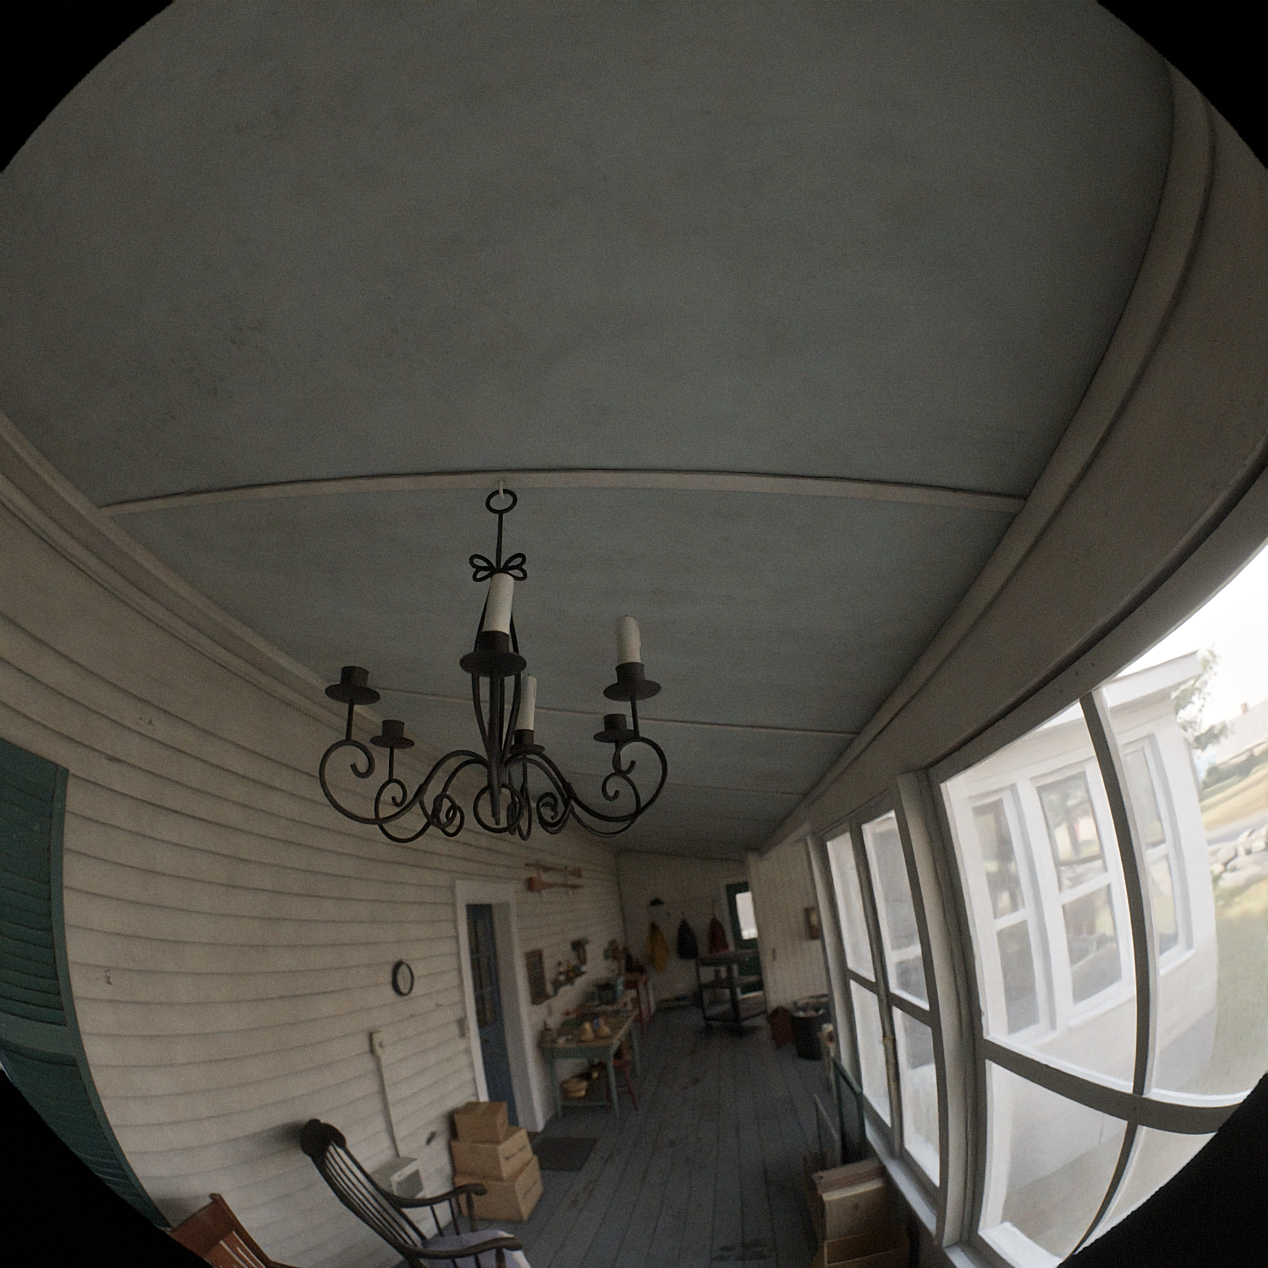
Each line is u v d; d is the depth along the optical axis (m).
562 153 0.396
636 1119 3.477
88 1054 0.638
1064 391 0.521
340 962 2.026
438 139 0.379
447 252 0.501
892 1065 1.608
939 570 0.901
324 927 2.018
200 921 1.362
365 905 2.376
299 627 1.613
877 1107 1.849
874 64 0.270
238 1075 1.183
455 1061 2.636
